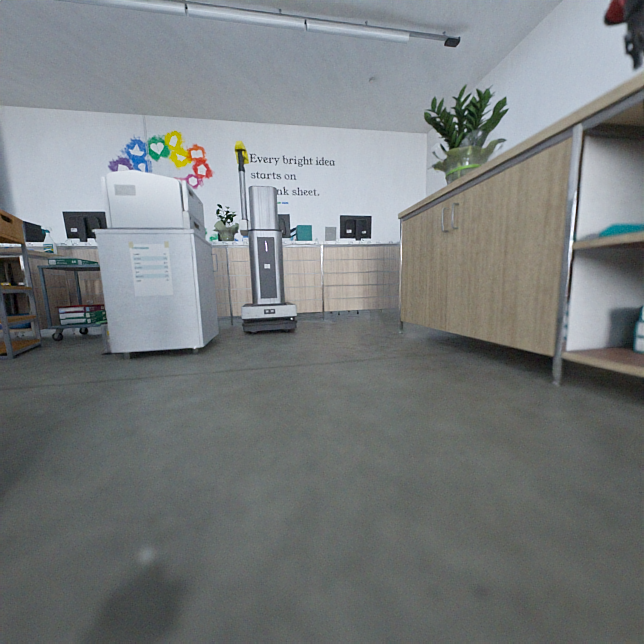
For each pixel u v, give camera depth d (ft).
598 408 2.604
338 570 1.196
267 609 1.059
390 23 12.529
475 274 4.384
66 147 17.851
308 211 20.988
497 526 1.385
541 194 3.277
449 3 11.724
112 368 4.603
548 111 12.588
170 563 1.252
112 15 11.747
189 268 5.127
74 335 8.617
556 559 1.211
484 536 1.333
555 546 1.271
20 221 6.428
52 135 17.643
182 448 2.172
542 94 12.812
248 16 11.476
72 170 18.063
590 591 1.083
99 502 1.635
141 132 18.464
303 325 9.133
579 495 1.565
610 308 3.293
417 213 5.945
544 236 3.269
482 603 1.055
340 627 0.995
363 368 4.125
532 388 3.141
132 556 1.292
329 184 21.005
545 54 12.584
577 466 1.808
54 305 8.122
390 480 1.737
